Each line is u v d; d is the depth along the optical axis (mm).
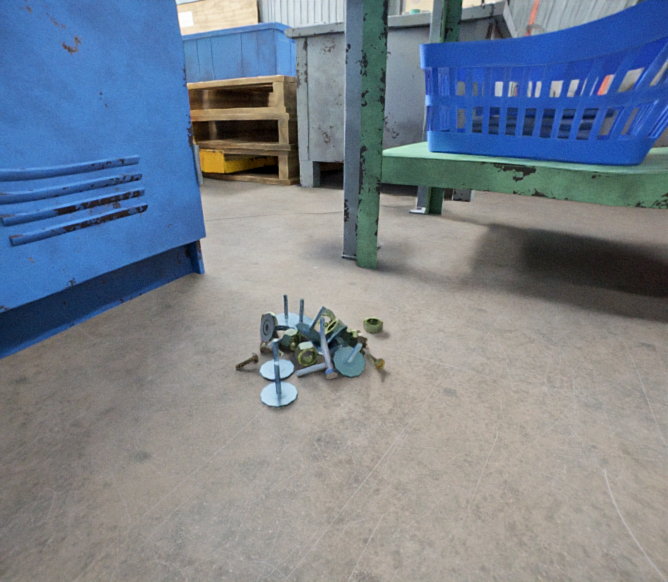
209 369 435
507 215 1094
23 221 407
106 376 423
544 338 492
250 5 6017
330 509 279
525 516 270
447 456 323
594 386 402
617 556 250
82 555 248
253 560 244
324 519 272
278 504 283
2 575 248
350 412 372
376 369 434
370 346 477
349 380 416
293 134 1502
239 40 1582
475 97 596
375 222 677
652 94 504
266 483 300
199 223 640
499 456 321
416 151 696
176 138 565
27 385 406
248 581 232
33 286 431
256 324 528
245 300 597
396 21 1121
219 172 1632
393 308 570
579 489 289
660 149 781
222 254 794
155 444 335
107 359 452
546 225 1000
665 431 345
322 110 1375
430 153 661
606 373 422
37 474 304
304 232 942
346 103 651
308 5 5702
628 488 292
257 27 1517
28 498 286
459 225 994
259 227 984
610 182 494
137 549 249
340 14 5543
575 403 378
